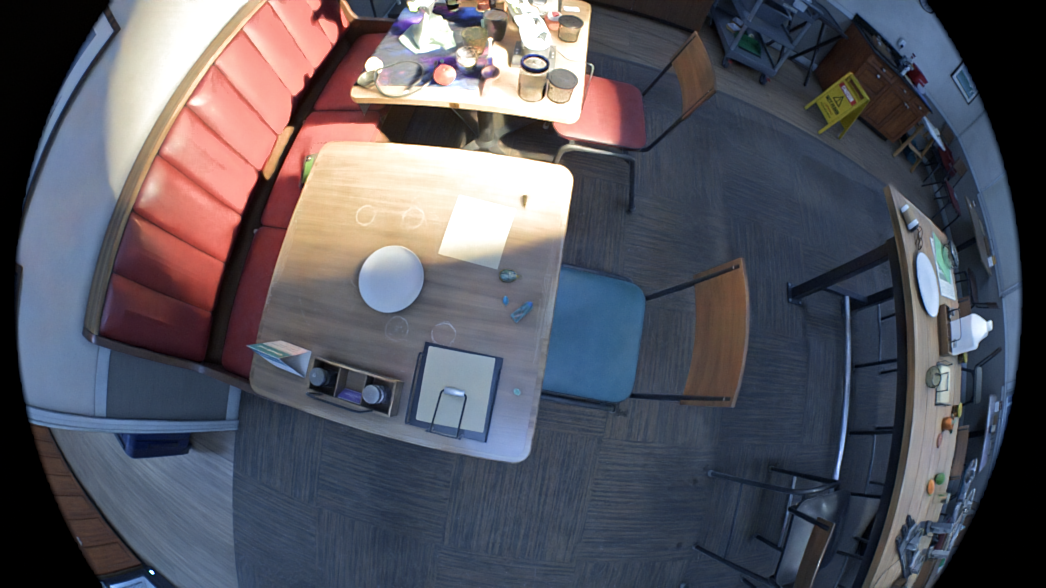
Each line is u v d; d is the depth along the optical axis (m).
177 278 0.847
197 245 0.932
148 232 0.697
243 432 1.422
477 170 0.958
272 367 0.806
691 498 1.463
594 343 1.138
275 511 1.339
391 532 1.372
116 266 0.585
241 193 1.091
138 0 0.286
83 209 0.443
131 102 0.515
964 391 1.571
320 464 1.425
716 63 2.174
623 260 1.722
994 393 0.956
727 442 1.533
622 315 1.172
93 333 0.495
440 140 1.838
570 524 1.425
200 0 0.580
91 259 0.518
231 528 1.274
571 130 1.346
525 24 0.920
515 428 0.810
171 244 0.806
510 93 1.033
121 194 0.595
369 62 1.008
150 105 0.610
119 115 0.484
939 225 2.135
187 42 0.643
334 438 1.461
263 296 1.127
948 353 0.677
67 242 0.392
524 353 0.851
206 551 1.198
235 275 1.214
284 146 1.351
